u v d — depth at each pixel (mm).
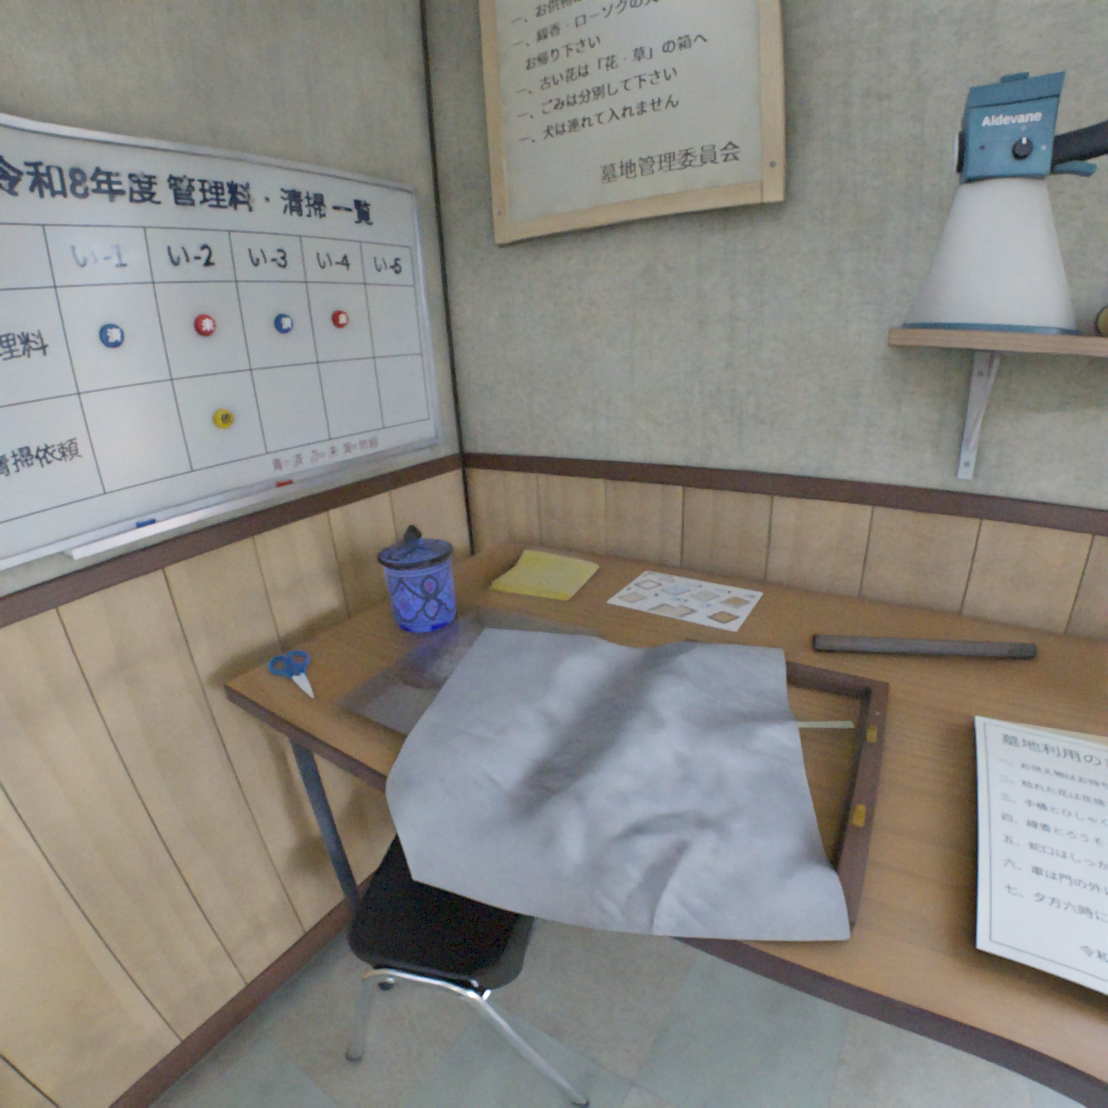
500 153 876
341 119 801
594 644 738
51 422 557
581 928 1081
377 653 769
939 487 731
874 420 751
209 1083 780
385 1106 765
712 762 525
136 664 697
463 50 864
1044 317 460
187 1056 793
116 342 592
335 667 738
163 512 685
